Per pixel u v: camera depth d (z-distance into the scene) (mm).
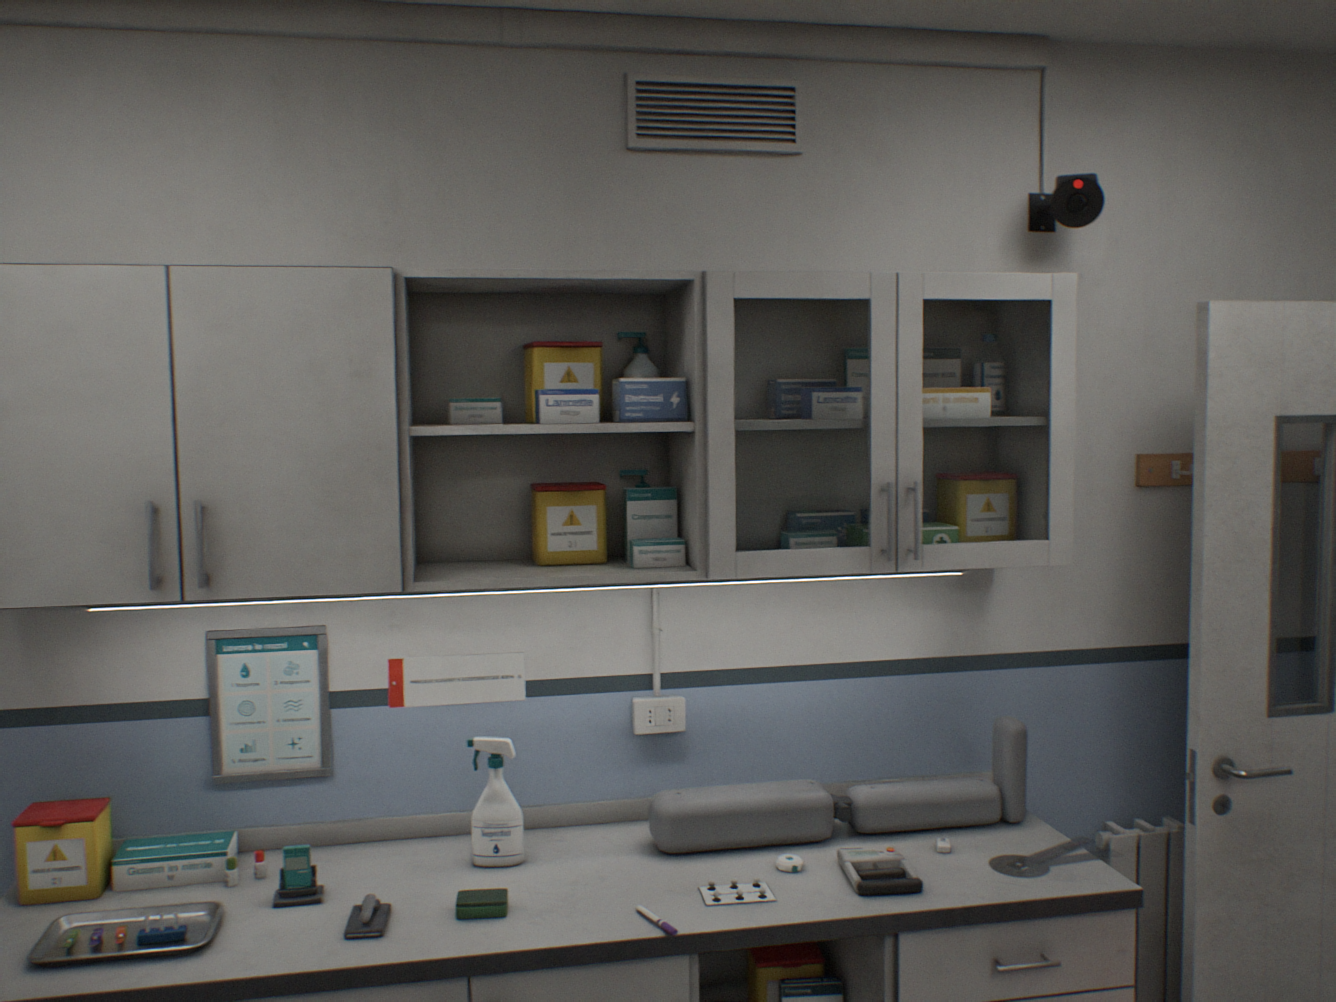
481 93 2560
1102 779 2976
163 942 2134
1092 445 2901
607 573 2385
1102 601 2938
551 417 2366
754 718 2787
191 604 2293
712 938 2152
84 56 2405
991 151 2793
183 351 2166
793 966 2540
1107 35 2764
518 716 2679
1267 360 2601
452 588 2312
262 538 2217
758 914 2223
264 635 2548
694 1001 2197
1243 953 2705
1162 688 2989
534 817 2688
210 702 2537
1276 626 2656
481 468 2608
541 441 2628
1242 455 2605
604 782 2729
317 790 2606
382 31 2474
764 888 2290
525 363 2540
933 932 2258
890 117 2739
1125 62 2840
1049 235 2837
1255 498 2621
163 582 2190
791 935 2181
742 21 2616
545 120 2590
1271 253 2954
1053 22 2665
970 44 2721
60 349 2126
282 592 2232
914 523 2425
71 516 2151
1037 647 2914
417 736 2639
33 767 2490
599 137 2616
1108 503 2921
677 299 2528
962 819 2638
